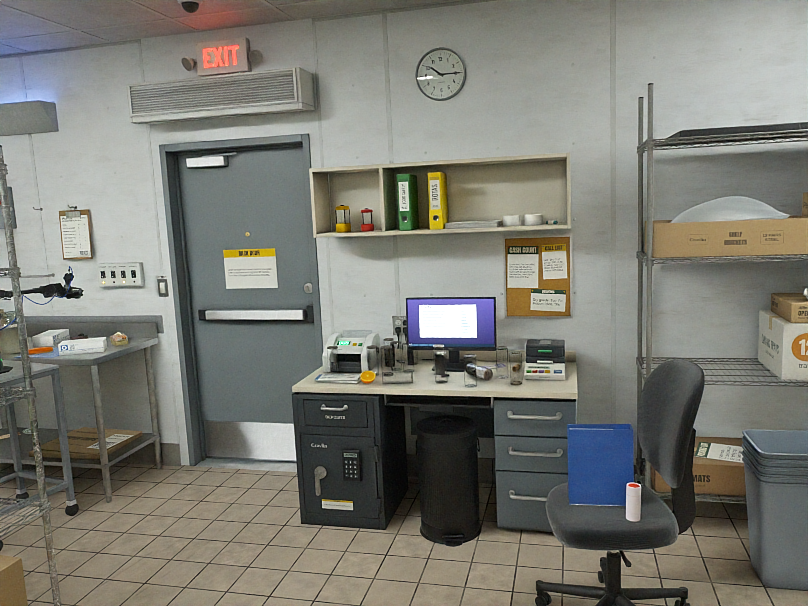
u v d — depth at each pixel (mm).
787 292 3422
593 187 3569
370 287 3949
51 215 4397
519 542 3241
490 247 3747
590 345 3697
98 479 4266
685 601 2640
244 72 3718
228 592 2928
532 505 3262
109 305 4395
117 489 4096
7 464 4606
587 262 3634
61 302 4481
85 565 3211
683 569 2943
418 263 3859
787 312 3039
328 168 3620
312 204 3673
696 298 3530
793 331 2977
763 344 3284
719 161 3406
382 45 3721
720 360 3548
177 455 4431
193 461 4408
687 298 3541
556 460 3200
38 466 2438
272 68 3891
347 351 3702
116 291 4367
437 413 3894
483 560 3092
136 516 3713
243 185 4154
